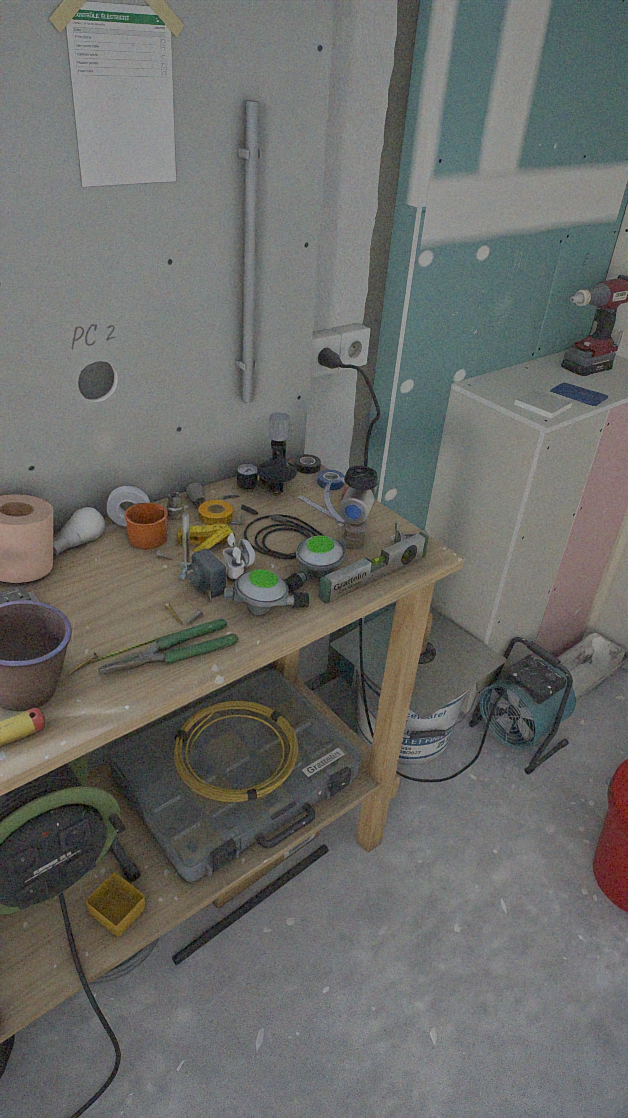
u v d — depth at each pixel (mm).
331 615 1150
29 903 1244
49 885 1263
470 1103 1373
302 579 1190
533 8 1379
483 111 1427
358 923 1637
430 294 1586
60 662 934
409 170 1429
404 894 1699
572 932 1652
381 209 1471
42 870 1232
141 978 1513
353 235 1457
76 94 969
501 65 1398
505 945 1619
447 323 1667
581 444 1753
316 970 1550
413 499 1925
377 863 1758
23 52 911
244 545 1204
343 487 1469
